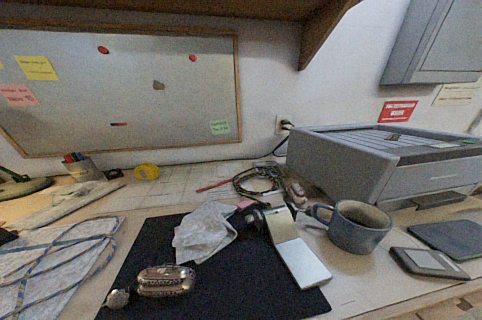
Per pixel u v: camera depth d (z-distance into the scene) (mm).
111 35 452
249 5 429
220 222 314
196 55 515
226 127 661
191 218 338
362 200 340
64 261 277
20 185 513
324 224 333
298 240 303
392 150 309
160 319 204
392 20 586
